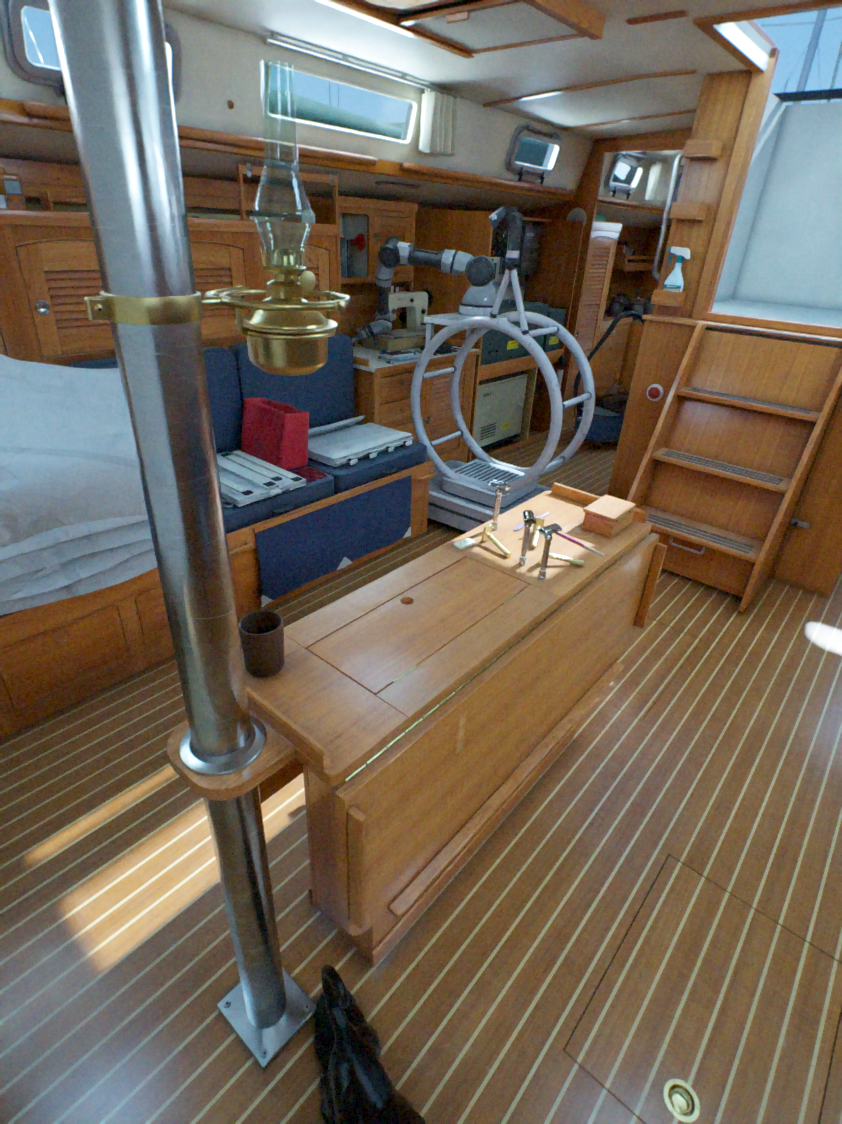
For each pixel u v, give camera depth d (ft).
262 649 2.881
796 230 10.467
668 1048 3.684
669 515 8.793
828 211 10.095
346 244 9.988
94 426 5.361
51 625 5.526
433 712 2.931
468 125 9.501
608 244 13.900
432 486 9.952
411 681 3.011
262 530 7.064
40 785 5.163
